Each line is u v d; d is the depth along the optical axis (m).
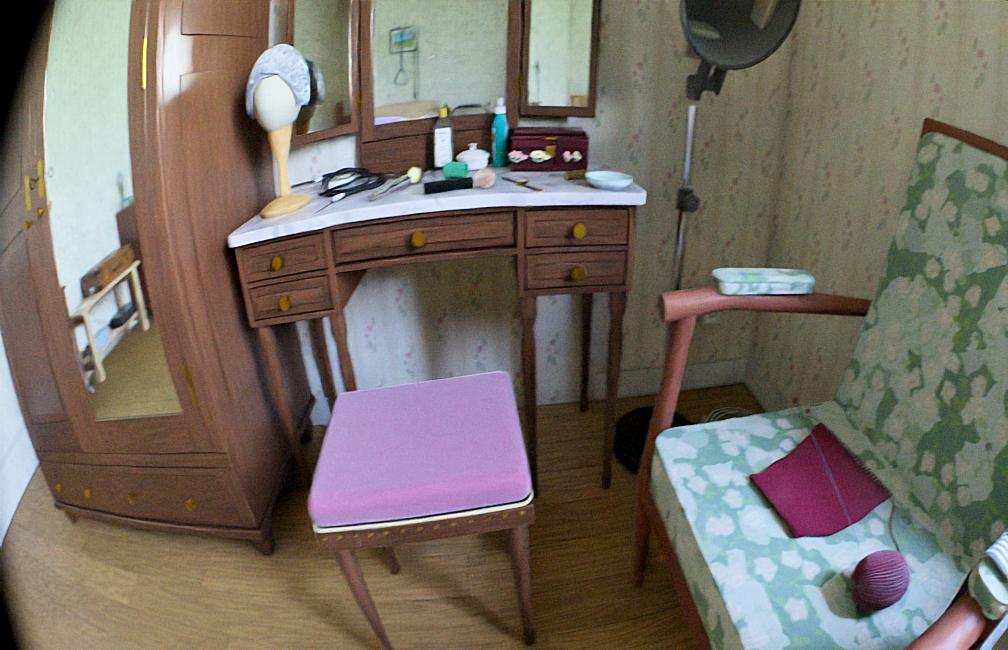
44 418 0.424
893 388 0.778
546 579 1.061
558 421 1.573
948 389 0.645
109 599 0.541
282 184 0.815
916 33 0.761
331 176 0.984
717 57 0.919
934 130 0.690
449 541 1.118
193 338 0.637
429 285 1.341
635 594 1.043
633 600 1.029
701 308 0.754
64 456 0.506
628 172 1.359
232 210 0.783
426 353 1.435
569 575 1.077
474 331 1.451
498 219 0.911
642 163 1.357
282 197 0.825
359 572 0.676
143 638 0.546
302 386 1.261
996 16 0.504
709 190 1.453
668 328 1.319
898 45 0.833
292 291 0.815
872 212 1.062
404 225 0.856
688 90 1.028
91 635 0.402
